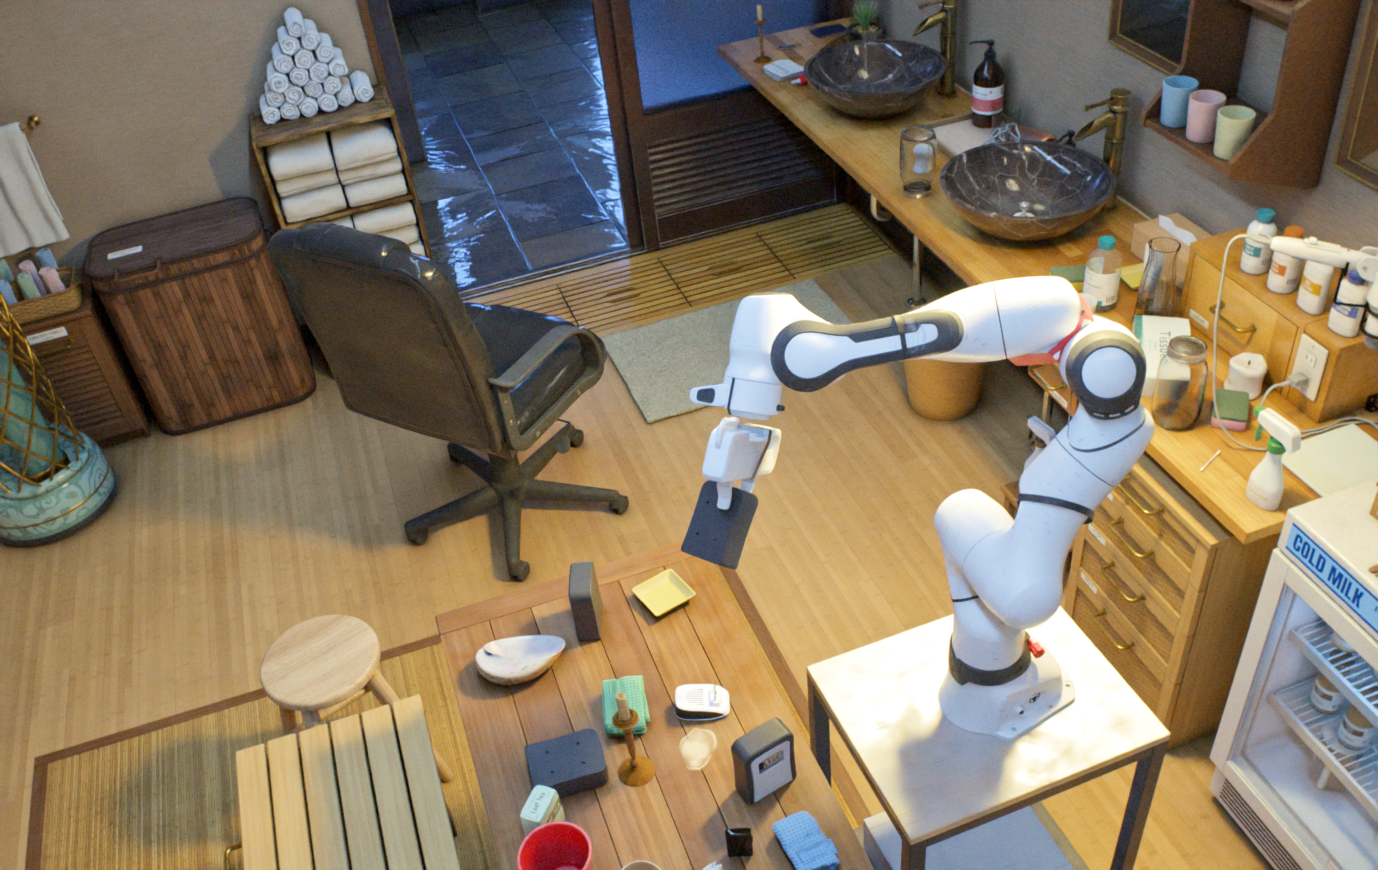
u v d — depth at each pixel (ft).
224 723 9.875
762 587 10.462
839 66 12.087
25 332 11.936
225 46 11.997
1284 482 7.240
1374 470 7.195
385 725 7.891
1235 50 8.129
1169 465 7.521
